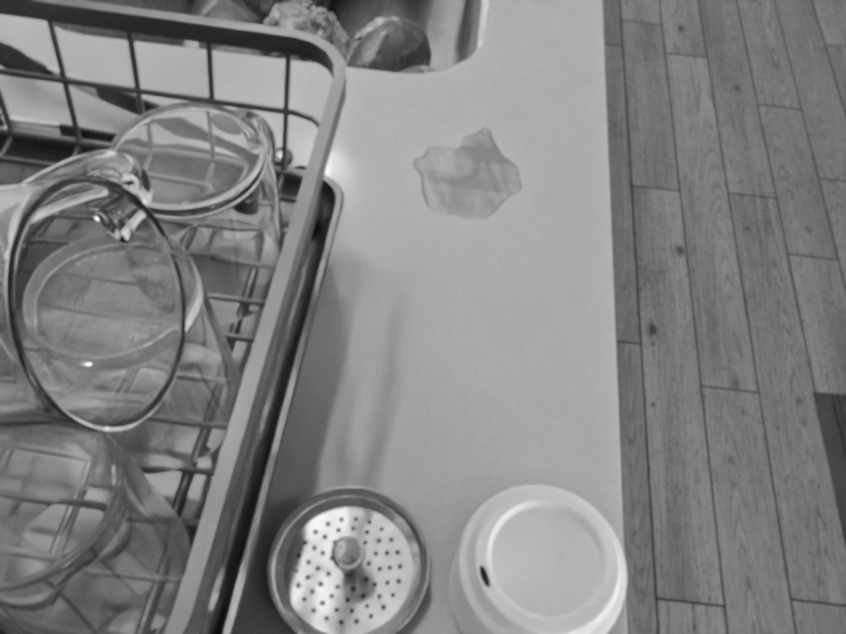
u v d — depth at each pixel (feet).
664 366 5.046
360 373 1.610
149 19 1.390
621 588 1.244
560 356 1.665
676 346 5.139
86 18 1.405
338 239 1.804
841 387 5.043
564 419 1.581
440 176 1.936
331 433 1.531
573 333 1.700
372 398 1.580
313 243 1.599
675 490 4.570
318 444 1.516
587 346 1.684
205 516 0.893
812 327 5.298
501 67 2.185
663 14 7.182
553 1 2.374
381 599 1.356
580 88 2.157
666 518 4.471
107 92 1.934
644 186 5.941
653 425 4.801
